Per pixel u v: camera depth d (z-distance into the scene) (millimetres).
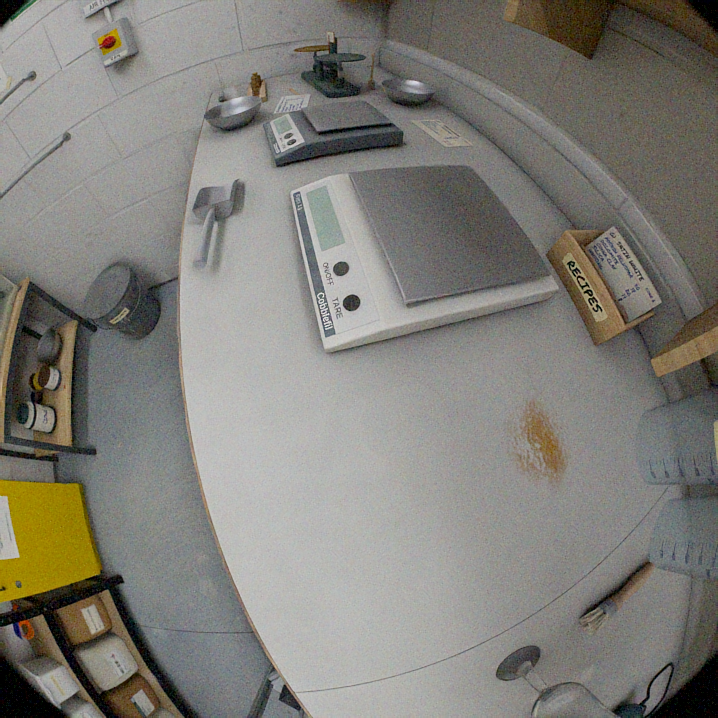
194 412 232
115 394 1090
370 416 237
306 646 148
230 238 313
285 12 416
